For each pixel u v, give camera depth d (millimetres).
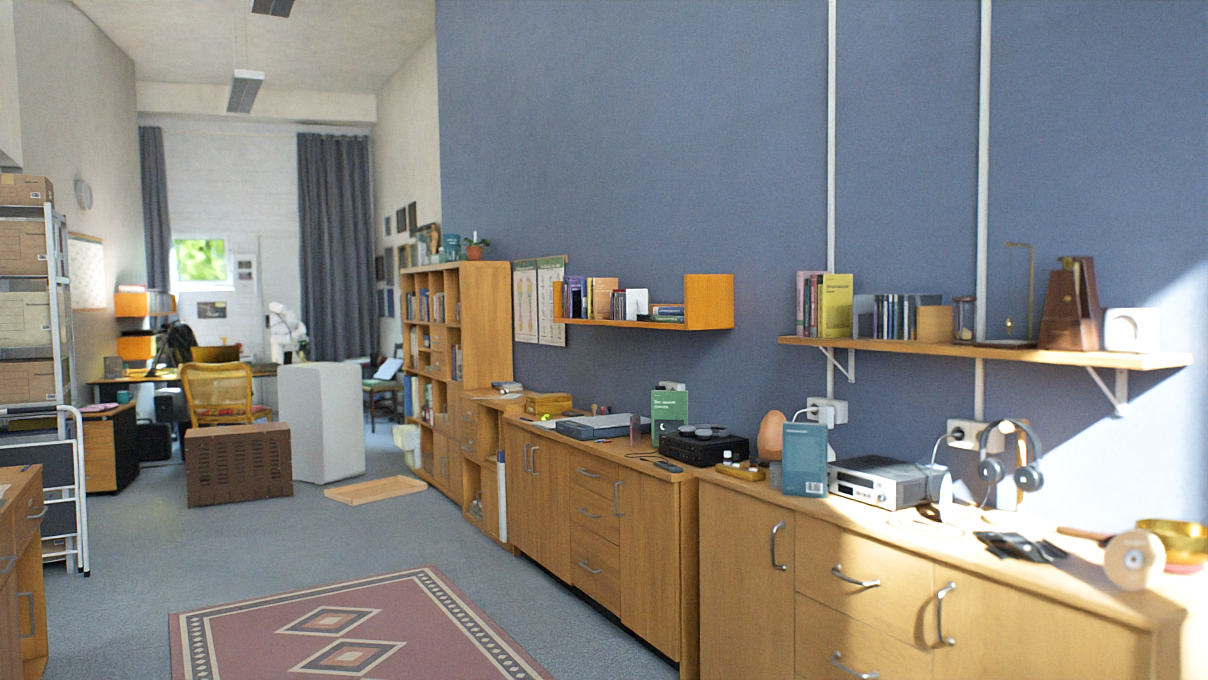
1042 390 1966
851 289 2454
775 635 2285
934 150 2211
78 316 6217
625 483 3021
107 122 7075
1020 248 2000
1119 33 1769
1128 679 1425
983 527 1918
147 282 8872
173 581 3861
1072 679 1516
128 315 7120
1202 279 1648
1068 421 1912
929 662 1810
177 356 7665
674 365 3425
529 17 4608
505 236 5100
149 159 8832
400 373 8920
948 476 1973
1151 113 1719
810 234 2657
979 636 1691
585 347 4168
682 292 3345
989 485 1985
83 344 6302
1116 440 1815
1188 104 1656
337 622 3329
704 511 2571
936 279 2225
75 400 4483
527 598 3576
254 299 9398
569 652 3030
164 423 6791
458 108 5806
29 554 2831
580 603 3509
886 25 2338
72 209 6170
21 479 2598
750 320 2956
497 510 4359
